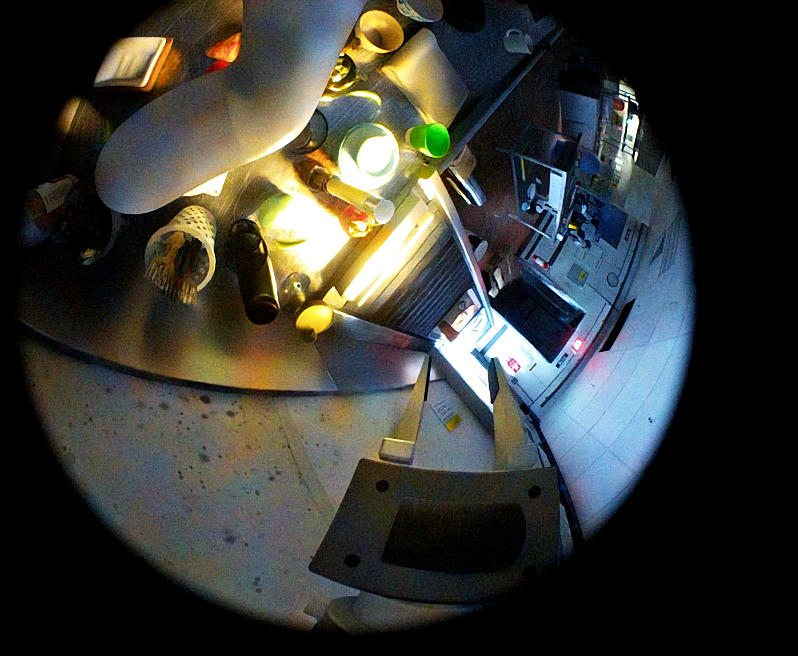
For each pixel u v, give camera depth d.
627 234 1.704
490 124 1.414
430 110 0.356
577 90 0.881
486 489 0.050
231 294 0.437
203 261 0.309
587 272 2.397
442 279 0.819
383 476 0.070
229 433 0.215
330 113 0.306
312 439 0.302
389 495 0.061
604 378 1.236
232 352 0.316
